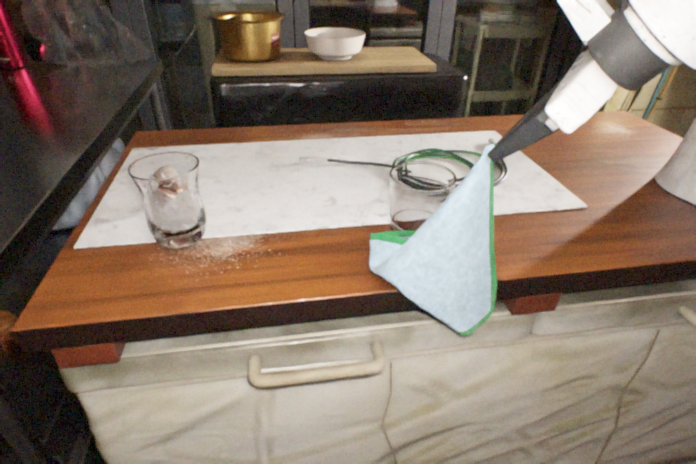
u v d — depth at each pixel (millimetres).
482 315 517
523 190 689
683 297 598
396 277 478
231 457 634
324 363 564
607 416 741
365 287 494
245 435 609
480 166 435
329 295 482
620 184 719
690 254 558
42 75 1249
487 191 453
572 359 630
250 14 1114
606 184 718
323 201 649
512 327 568
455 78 1063
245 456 638
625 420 759
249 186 684
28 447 628
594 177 739
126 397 529
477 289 498
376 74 1058
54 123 933
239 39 1013
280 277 506
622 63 311
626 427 779
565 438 772
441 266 466
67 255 533
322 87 1021
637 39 299
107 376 496
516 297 532
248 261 530
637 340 636
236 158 770
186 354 502
